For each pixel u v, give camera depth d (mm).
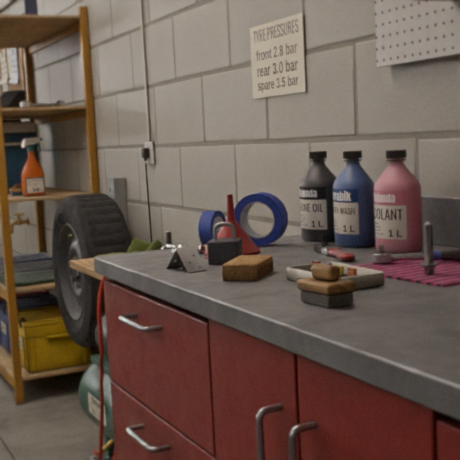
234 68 2634
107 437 3166
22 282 3960
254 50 2491
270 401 1215
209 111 2825
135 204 3573
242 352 1284
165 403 1609
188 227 3079
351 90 2073
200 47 2844
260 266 1485
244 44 2556
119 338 1831
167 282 1506
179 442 1561
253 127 2554
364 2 1992
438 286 1332
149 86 3305
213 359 1385
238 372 1303
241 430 1313
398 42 1852
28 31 4272
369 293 1306
